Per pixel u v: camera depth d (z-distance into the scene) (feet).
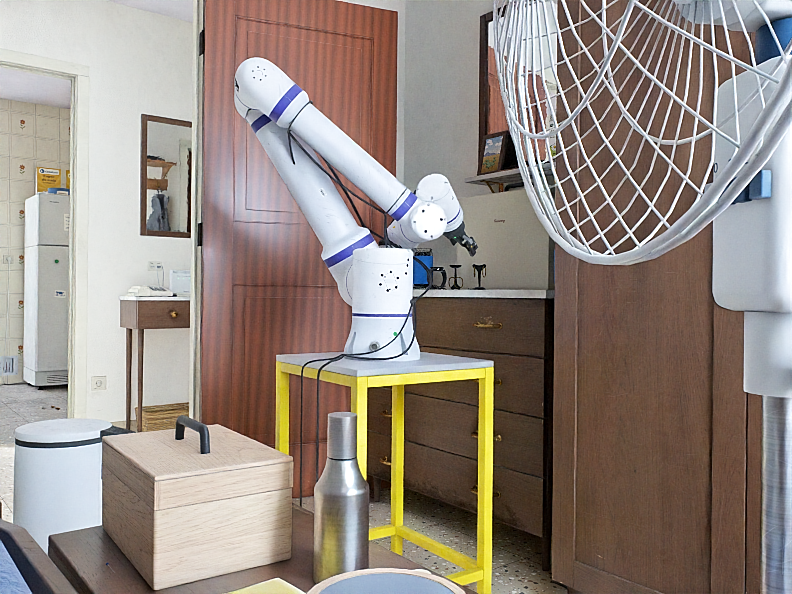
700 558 4.931
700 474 4.936
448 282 9.902
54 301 18.678
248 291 8.823
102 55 12.964
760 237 1.316
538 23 1.323
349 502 2.970
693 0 1.387
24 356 19.748
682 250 5.056
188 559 3.016
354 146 5.941
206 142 8.577
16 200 19.964
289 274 8.998
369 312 5.703
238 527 3.148
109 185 13.056
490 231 7.982
